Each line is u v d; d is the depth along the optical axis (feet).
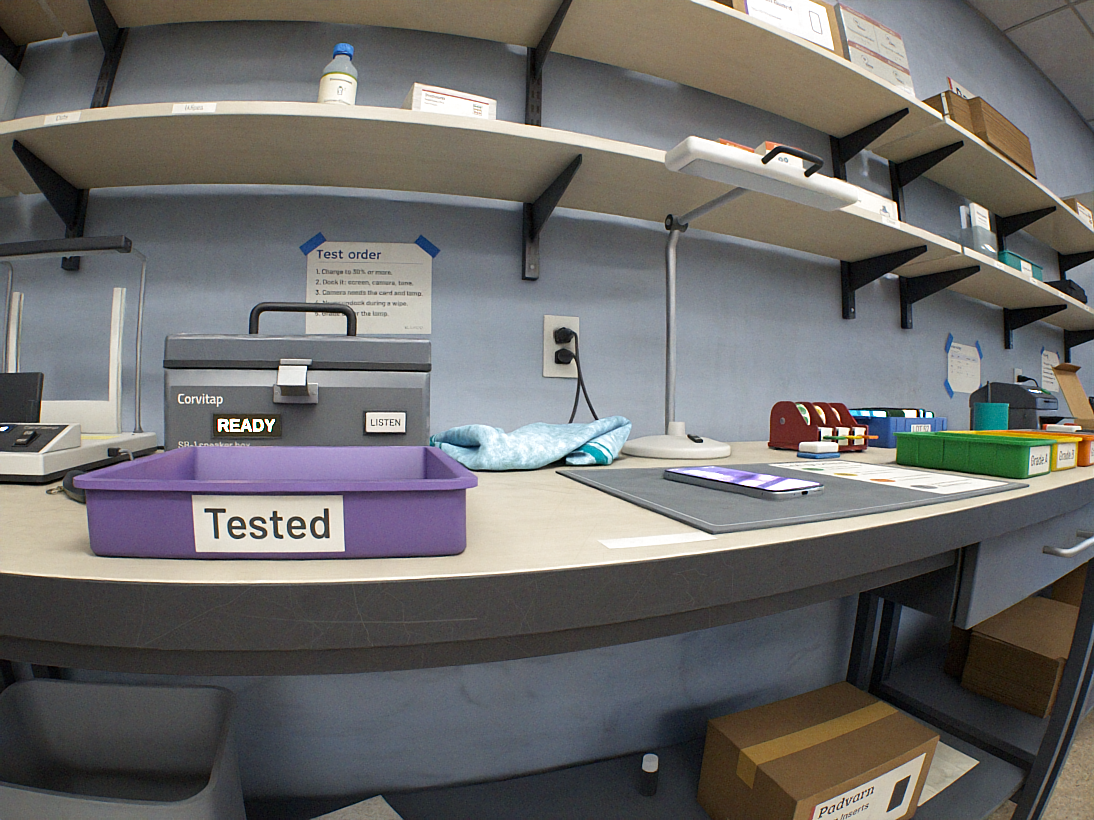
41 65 2.183
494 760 3.307
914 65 4.522
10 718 1.487
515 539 1.027
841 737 2.526
